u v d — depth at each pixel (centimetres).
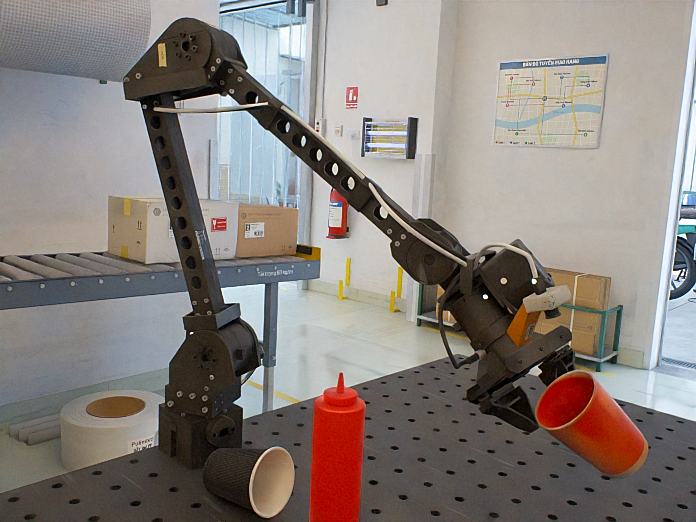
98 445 228.2
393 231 78.7
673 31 364.4
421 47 477.3
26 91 254.8
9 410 266.3
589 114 399.1
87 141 275.4
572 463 94.9
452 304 77.8
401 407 113.2
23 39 209.2
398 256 77.5
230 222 253.6
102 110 278.3
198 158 316.7
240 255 261.5
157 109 84.2
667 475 92.6
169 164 90.0
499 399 72.2
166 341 317.8
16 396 268.4
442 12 442.7
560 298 68.3
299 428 102.4
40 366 274.0
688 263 571.3
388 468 90.5
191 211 87.1
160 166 87.0
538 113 421.0
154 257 231.2
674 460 97.5
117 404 255.8
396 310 506.7
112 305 294.2
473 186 457.6
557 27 408.4
